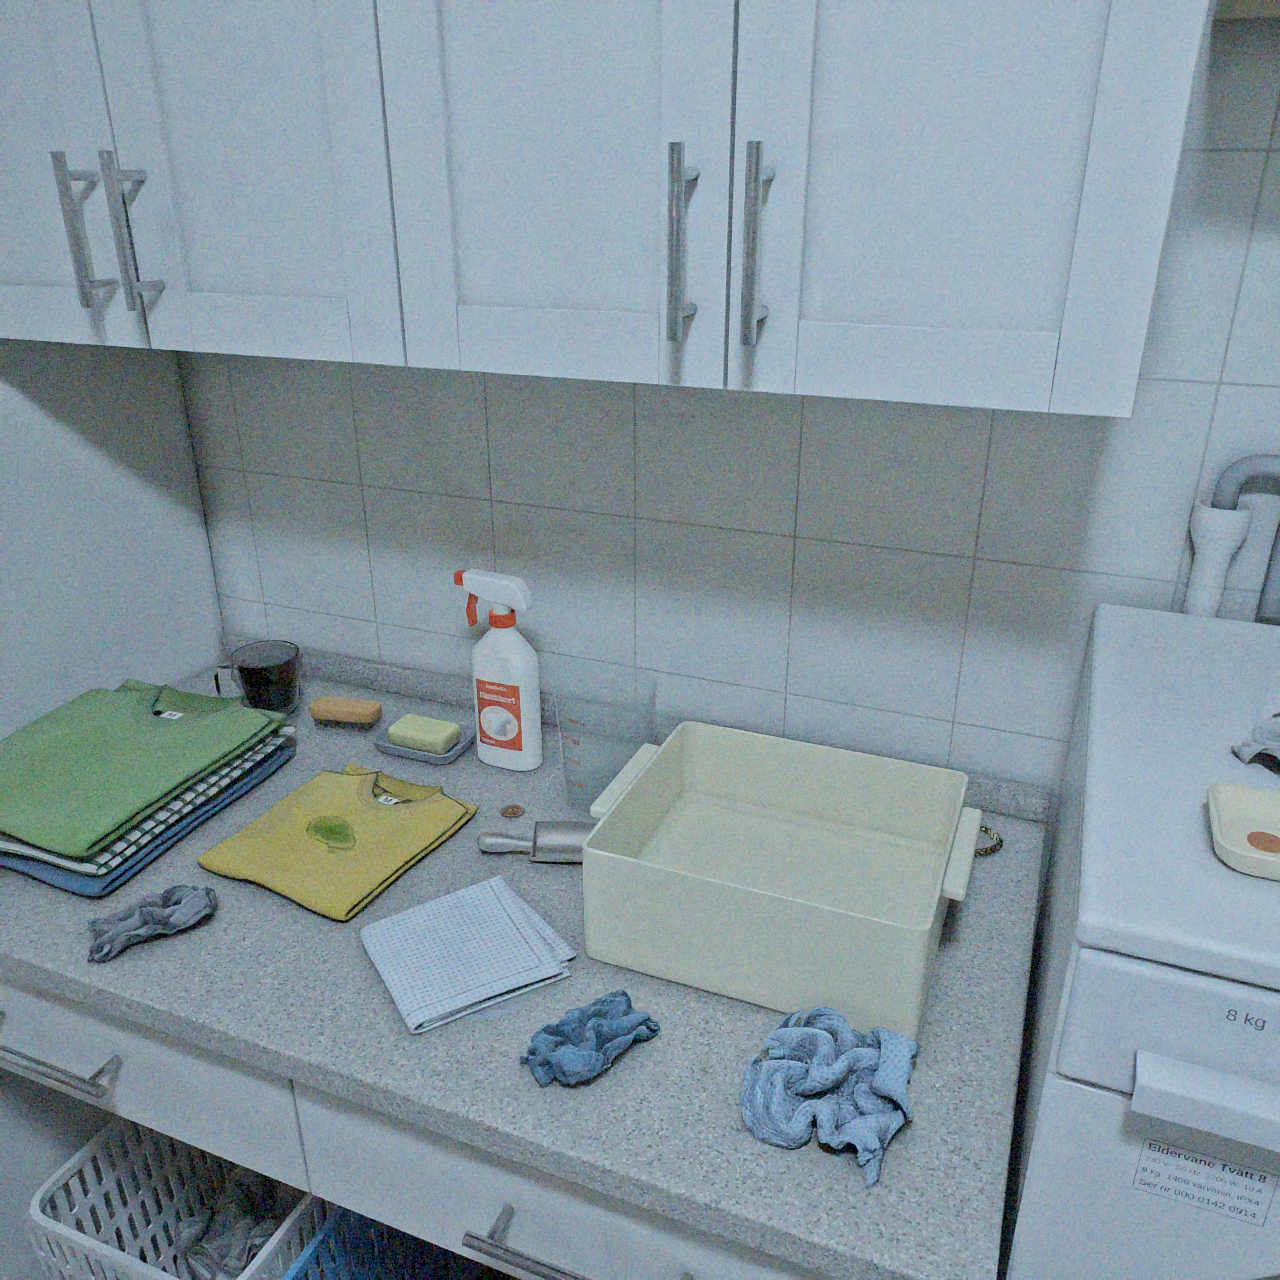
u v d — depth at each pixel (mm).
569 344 874
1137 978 611
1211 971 595
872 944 863
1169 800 728
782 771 1146
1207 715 846
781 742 1134
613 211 828
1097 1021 632
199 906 1020
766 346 813
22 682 1313
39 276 1077
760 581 1251
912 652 1211
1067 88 685
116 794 1128
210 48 909
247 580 1566
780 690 1294
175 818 1150
